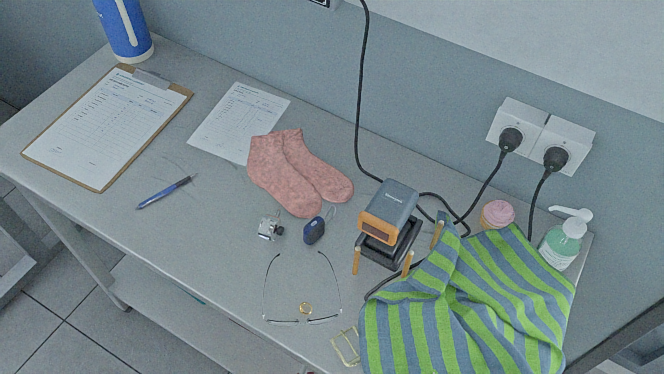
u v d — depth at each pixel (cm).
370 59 99.1
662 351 158.7
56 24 157.7
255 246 97.6
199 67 124.9
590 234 100.6
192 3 115.5
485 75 87.7
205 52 126.6
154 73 121.0
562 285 94.0
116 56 124.4
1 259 193.6
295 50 108.6
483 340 83.8
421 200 104.3
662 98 74.4
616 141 83.6
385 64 98.0
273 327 88.8
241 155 109.7
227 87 121.3
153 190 104.4
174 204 102.6
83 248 145.3
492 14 79.0
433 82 95.0
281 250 97.3
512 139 85.8
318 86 113.2
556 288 93.6
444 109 98.4
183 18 121.3
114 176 105.8
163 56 126.9
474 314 85.4
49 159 107.8
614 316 116.8
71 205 102.0
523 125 85.5
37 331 178.4
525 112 86.3
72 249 142.5
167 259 95.7
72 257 194.7
